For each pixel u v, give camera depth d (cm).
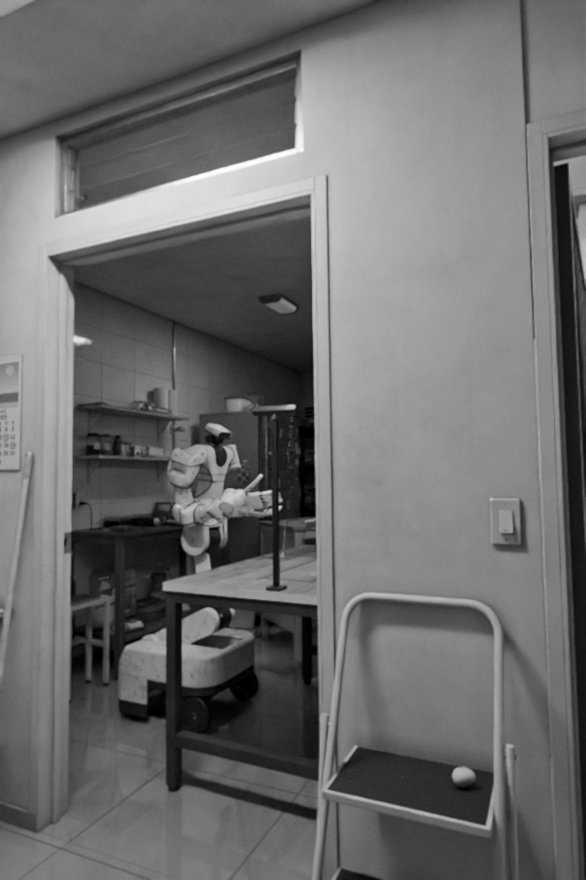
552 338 137.8
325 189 164.9
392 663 150.3
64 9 162.8
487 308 145.0
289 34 173.1
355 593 155.5
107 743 264.1
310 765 197.7
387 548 152.5
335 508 159.2
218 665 274.7
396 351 154.3
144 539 373.0
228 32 172.0
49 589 205.8
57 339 213.5
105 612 340.7
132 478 433.4
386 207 157.6
